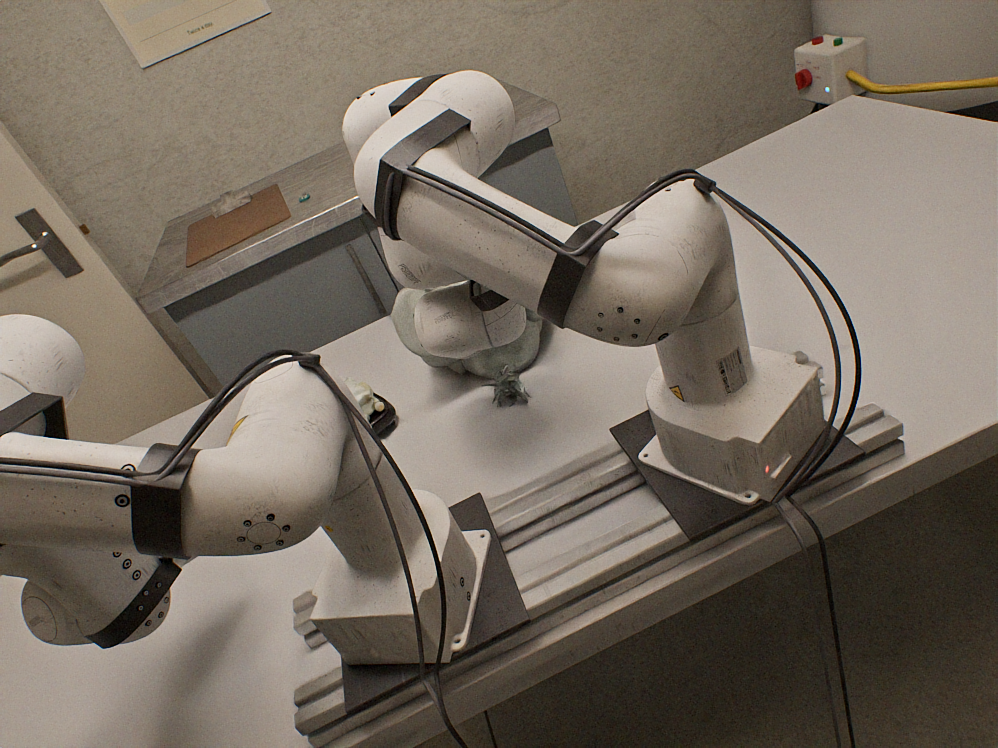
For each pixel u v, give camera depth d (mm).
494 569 660
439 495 841
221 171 1717
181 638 803
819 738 1140
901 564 1319
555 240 457
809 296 894
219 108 1651
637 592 639
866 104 1278
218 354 1436
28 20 1477
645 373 887
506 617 612
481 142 545
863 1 1453
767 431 578
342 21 1639
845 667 1211
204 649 777
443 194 479
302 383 505
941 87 1399
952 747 1071
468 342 738
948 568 1284
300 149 1744
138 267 1767
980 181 963
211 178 1718
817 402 632
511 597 627
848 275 900
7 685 847
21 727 783
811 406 621
